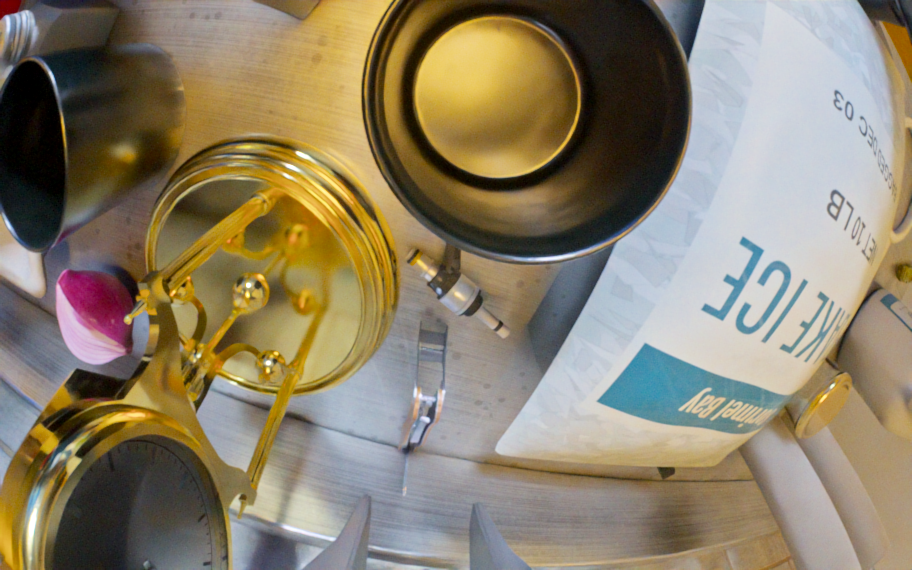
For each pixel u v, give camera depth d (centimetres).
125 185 13.9
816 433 25.2
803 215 11.2
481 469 31.5
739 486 39.2
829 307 12.8
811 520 19.0
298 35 15.1
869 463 32.9
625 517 30.9
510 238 12.6
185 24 13.6
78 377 8.2
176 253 18.2
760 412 17.7
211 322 20.7
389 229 20.6
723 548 30.6
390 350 25.5
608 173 13.7
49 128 11.5
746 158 11.3
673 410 17.7
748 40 9.5
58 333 22.4
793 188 11.0
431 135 17.8
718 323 14.5
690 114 9.1
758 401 17.0
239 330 21.0
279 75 16.2
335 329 21.1
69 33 8.9
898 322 19.2
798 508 20.9
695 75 12.0
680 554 28.3
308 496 23.8
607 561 26.3
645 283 15.6
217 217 17.3
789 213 11.4
